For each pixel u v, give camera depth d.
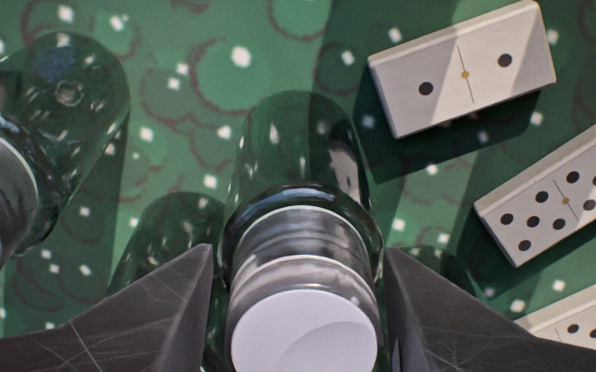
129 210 0.213
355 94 0.199
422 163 0.208
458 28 0.185
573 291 0.228
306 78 0.197
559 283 0.226
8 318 0.228
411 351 0.102
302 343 0.114
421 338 0.096
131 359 0.088
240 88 0.198
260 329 0.112
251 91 0.198
